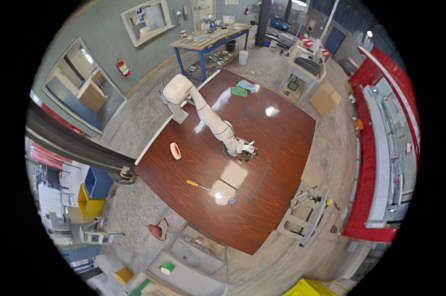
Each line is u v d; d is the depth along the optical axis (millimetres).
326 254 810
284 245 1097
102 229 982
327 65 2931
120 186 1402
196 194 794
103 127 1824
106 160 747
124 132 1764
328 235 1011
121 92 1860
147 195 1392
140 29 2178
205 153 905
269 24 4124
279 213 726
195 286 369
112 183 1380
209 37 1347
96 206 1001
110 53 1009
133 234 1108
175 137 953
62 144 234
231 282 846
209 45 1271
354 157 1532
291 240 1117
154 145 927
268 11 1577
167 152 906
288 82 1920
